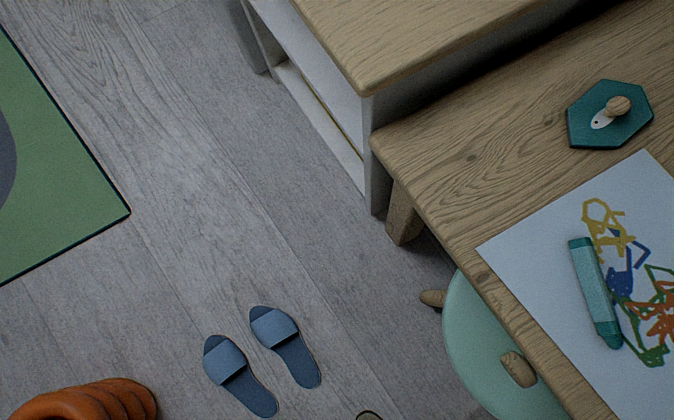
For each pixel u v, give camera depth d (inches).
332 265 36.73
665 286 16.48
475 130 17.69
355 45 15.86
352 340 35.75
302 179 37.96
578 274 16.46
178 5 40.84
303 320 36.11
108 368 36.02
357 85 15.72
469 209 17.21
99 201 37.96
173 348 36.10
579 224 16.92
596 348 16.21
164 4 40.90
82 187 38.20
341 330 35.90
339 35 15.94
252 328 35.44
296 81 36.20
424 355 35.40
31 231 37.73
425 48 15.76
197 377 35.69
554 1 17.08
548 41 18.23
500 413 24.02
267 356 35.77
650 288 16.48
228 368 34.41
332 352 35.65
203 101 39.34
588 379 16.06
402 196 23.41
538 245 16.84
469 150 17.57
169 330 36.33
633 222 16.87
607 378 16.05
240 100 39.25
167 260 37.23
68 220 37.78
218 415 35.20
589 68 17.94
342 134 35.39
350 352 35.61
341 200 37.57
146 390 34.78
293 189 37.85
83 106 39.60
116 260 37.37
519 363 17.99
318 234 37.18
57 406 28.19
